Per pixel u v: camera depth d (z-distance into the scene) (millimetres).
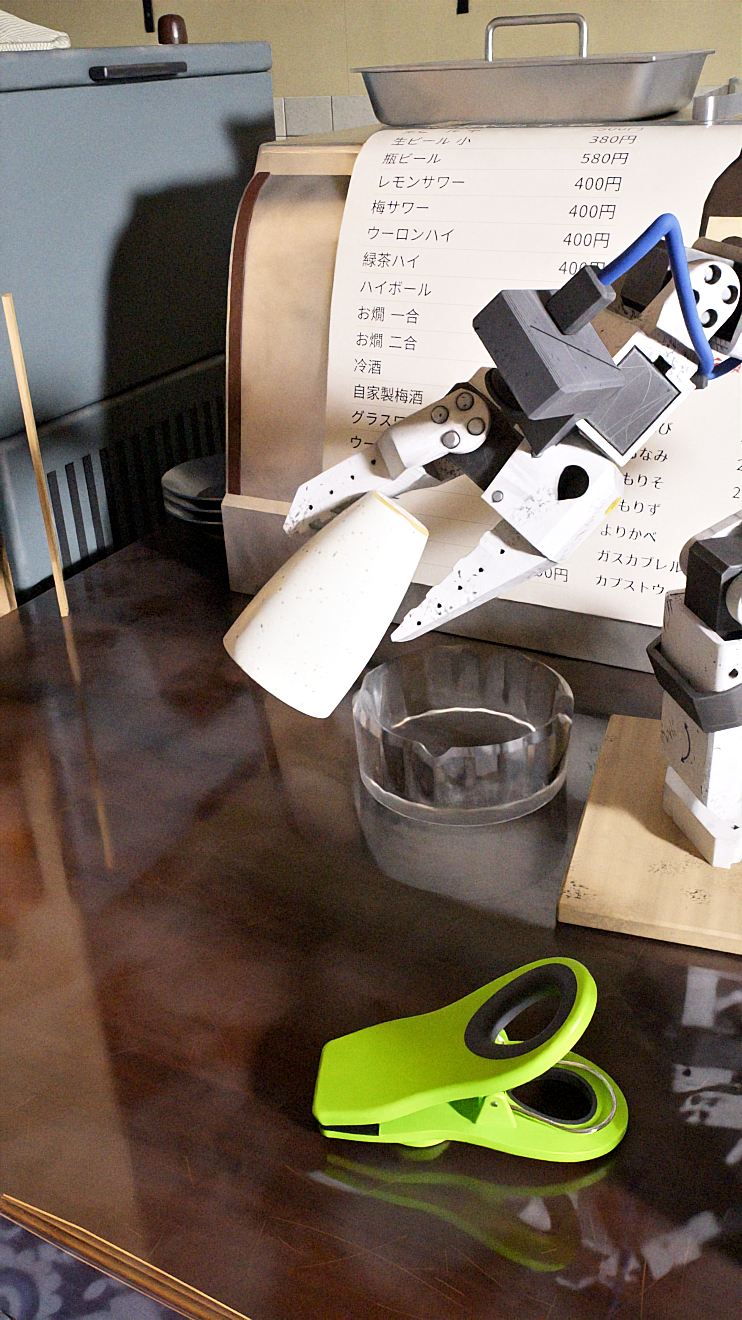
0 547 781
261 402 748
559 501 400
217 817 570
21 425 834
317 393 727
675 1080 415
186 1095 419
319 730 639
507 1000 393
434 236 669
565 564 668
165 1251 365
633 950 475
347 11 2051
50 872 538
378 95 806
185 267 963
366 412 708
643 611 657
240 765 611
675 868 504
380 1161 391
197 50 926
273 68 2162
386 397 699
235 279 734
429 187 672
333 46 2090
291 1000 459
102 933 499
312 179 720
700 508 625
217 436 1047
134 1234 371
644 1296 345
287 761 612
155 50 884
